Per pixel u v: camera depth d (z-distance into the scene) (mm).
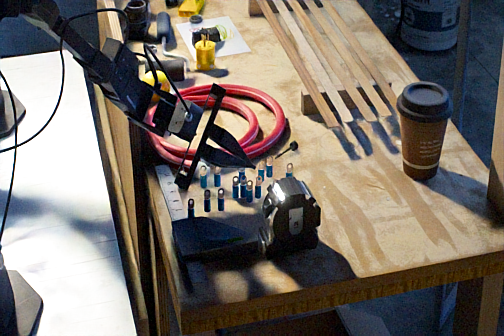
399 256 1430
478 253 1434
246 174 1617
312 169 1628
